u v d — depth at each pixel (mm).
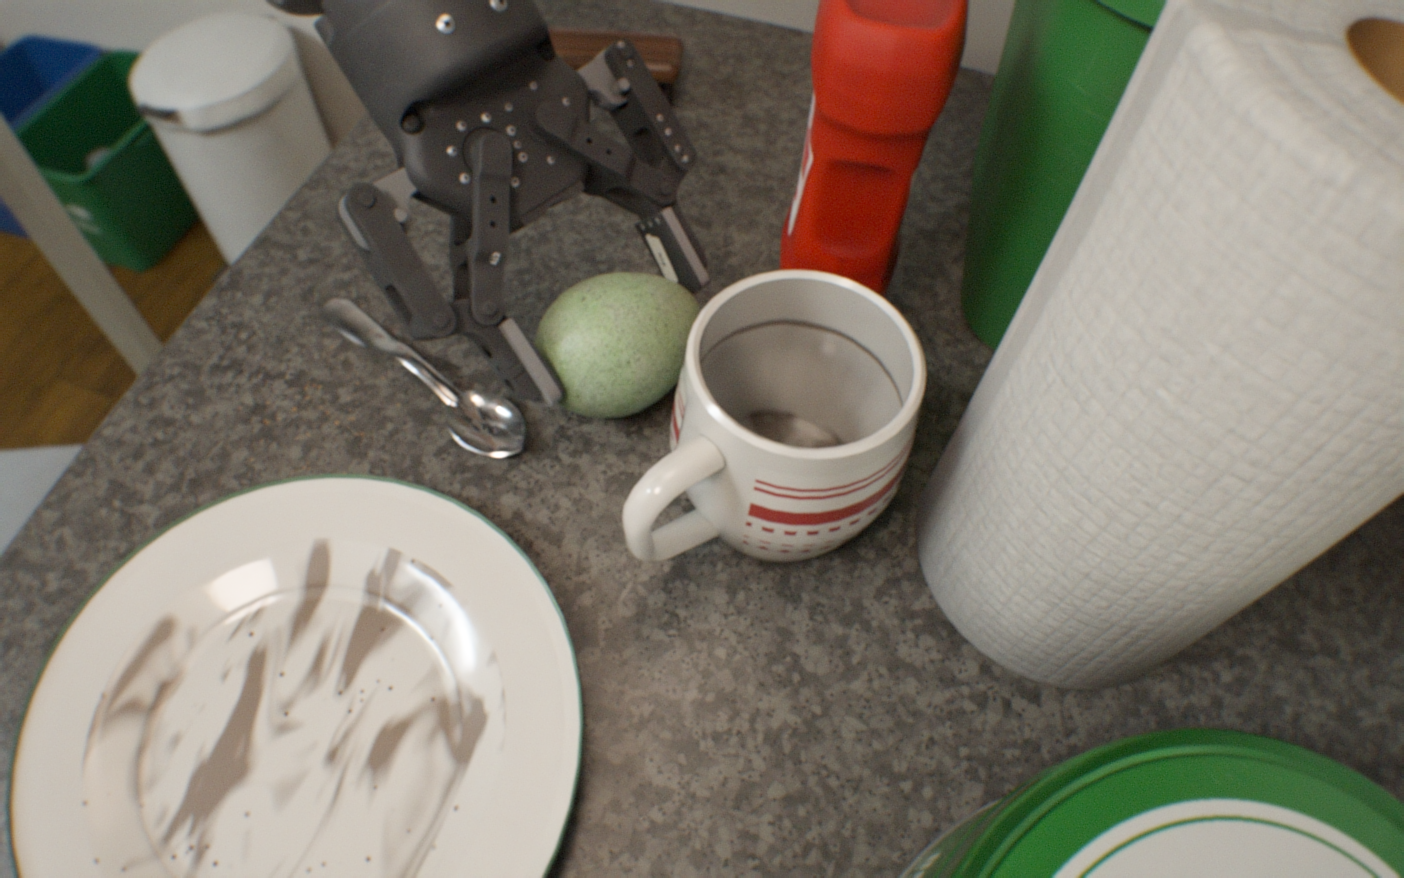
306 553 315
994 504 261
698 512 317
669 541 299
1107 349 193
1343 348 147
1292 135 133
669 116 345
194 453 353
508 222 304
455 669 297
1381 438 159
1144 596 234
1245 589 224
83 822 256
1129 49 249
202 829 265
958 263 425
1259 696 305
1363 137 131
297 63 1368
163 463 350
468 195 302
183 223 1666
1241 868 202
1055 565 247
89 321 1552
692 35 532
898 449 272
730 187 453
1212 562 211
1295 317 149
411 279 290
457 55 274
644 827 278
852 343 320
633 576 327
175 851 261
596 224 434
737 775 288
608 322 322
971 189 457
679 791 285
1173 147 159
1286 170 136
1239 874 201
